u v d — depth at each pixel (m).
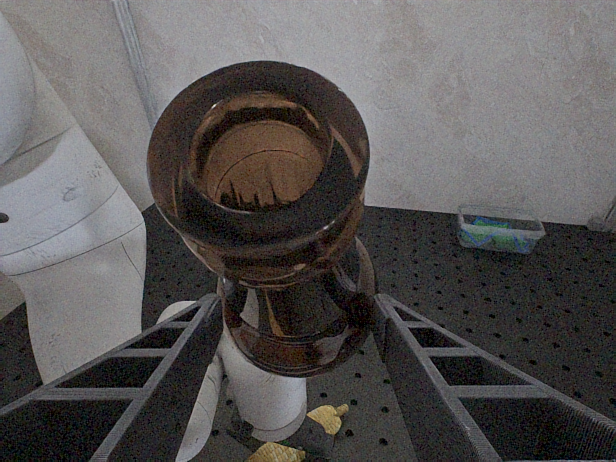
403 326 0.093
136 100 1.021
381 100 0.888
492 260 0.824
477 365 0.080
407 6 0.759
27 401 0.062
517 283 0.754
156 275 0.826
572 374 0.565
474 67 0.793
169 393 0.073
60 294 0.192
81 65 0.834
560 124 0.814
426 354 0.079
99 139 0.910
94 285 0.196
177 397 0.077
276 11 0.833
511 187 0.929
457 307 0.701
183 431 0.082
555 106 0.795
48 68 0.757
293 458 0.445
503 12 0.723
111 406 0.063
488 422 0.066
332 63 0.867
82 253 0.188
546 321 0.661
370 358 0.606
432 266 0.814
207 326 0.101
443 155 0.927
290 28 0.846
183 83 1.004
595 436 0.058
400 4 0.761
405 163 0.968
